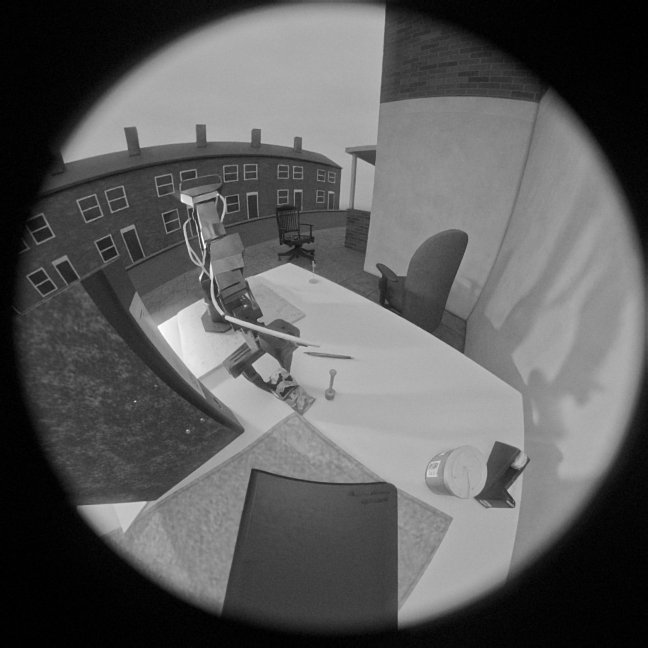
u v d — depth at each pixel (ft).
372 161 8.634
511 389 0.962
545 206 0.999
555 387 0.557
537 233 1.337
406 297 3.183
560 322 0.721
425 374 1.251
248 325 0.600
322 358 1.381
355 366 1.330
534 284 1.401
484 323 3.525
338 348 1.472
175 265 11.064
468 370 1.238
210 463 0.585
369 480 0.628
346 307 1.943
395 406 1.044
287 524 0.354
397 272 7.343
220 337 1.408
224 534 0.263
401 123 3.112
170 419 0.362
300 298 2.044
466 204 3.669
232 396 1.017
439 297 2.976
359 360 1.378
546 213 1.003
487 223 3.451
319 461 0.731
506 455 0.433
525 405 0.859
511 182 2.055
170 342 1.299
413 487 0.557
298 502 0.460
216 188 0.733
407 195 5.067
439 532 0.283
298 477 0.636
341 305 1.968
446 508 0.392
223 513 0.358
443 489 0.424
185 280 7.827
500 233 3.246
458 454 0.516
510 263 2.557
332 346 1.487
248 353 0.809
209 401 0.586
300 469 0.679
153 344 0.309
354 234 10.995
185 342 1.290
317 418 0.978
